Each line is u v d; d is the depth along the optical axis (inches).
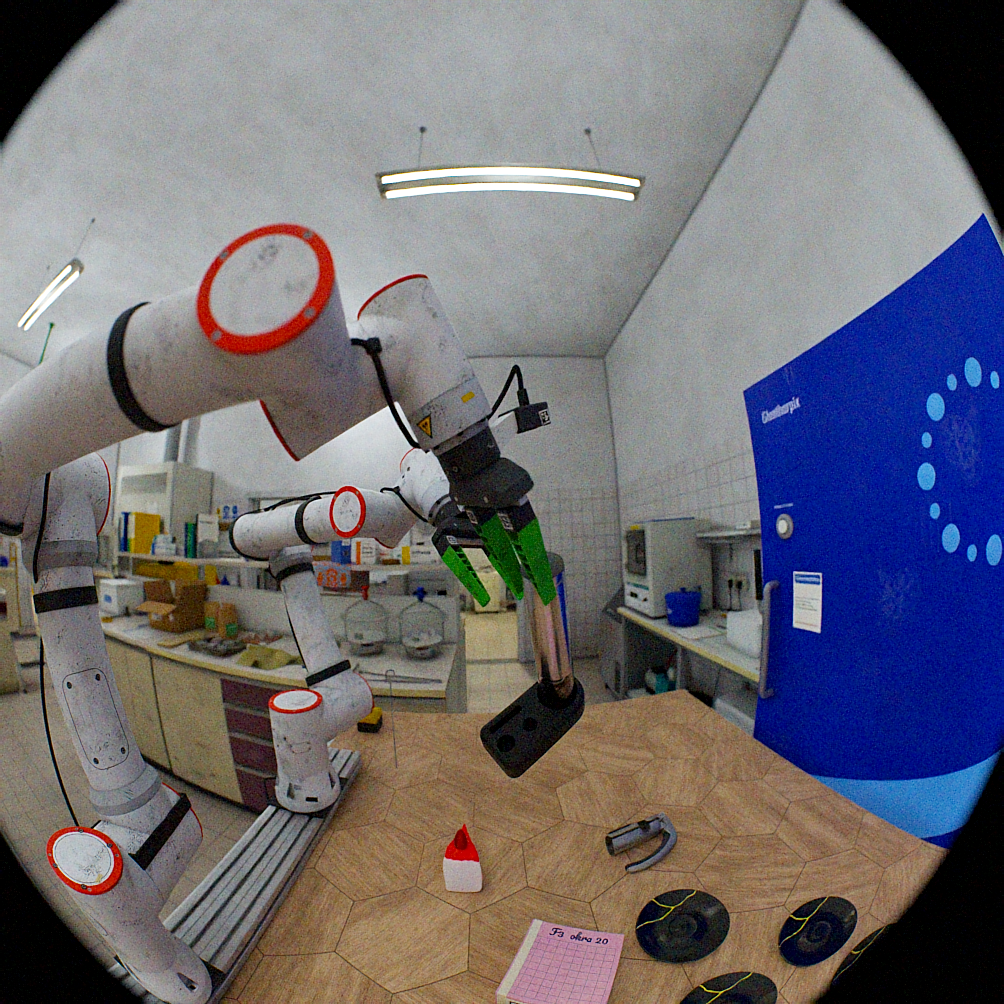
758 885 9.56
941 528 10.50
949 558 9.38
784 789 16.93
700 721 32.45
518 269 115.43
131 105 24.43
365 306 10.68
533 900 14.14
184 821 9.19
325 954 8.72
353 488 20.94
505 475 11.60
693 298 90.98
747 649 49.06
